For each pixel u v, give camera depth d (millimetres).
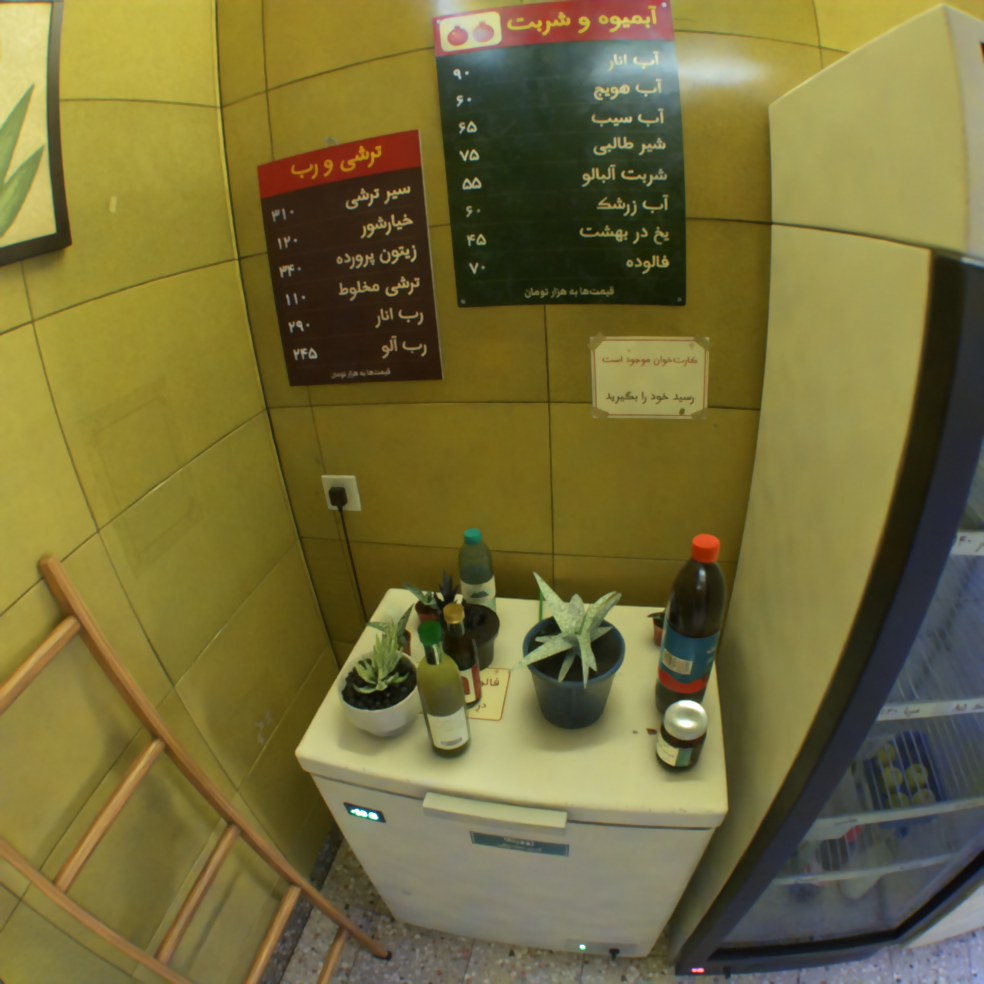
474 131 794
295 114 826
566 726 848
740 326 860
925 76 230
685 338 894
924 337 335
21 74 382
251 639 1116
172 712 862
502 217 860
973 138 210
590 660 795
